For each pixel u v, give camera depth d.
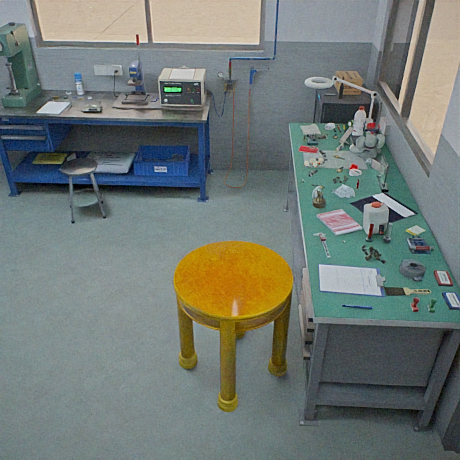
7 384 3.010
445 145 2.768
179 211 4.658
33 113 4.418
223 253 2.868
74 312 3.527
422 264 2.564
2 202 4.780
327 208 3.100
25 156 5.420
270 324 3.435
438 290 2.461
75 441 2.699
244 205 4.754
